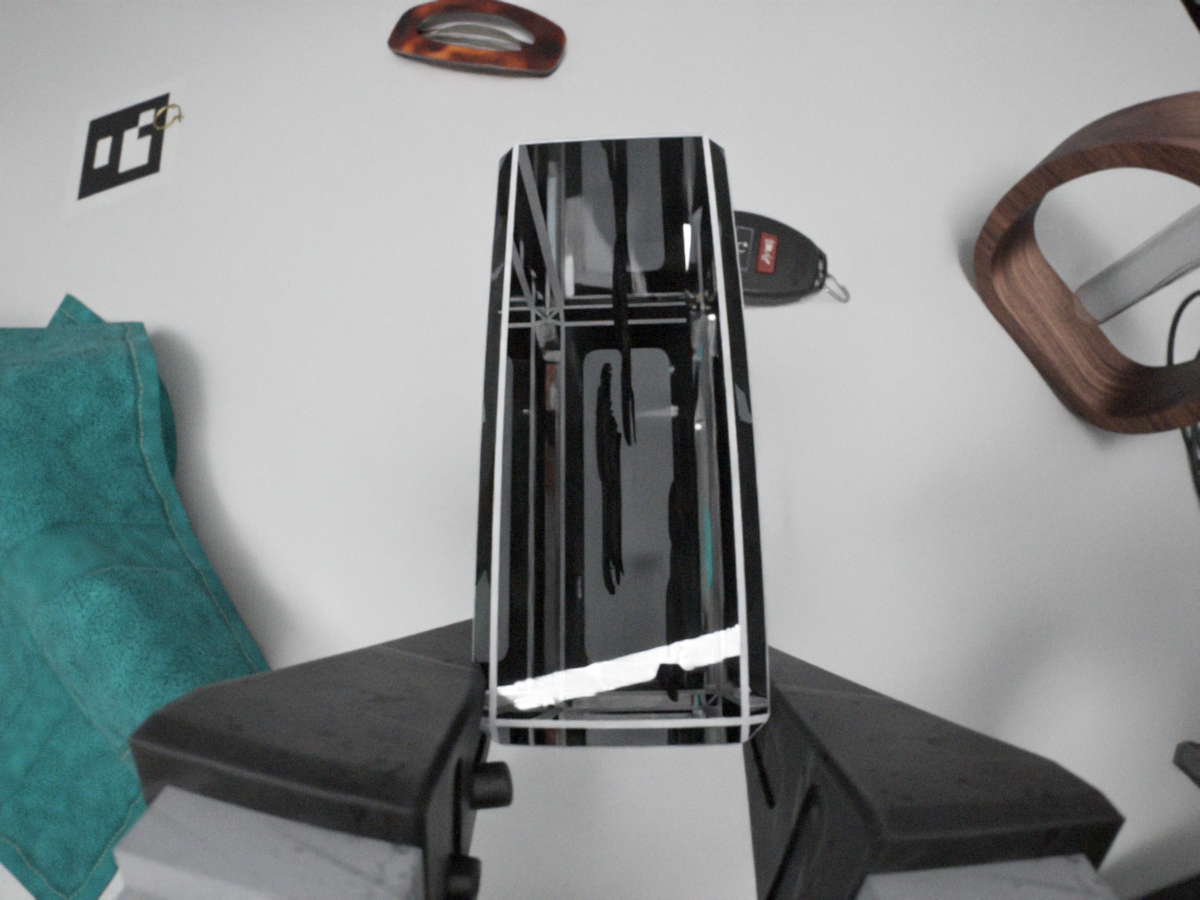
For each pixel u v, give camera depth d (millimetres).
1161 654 266
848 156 316
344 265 302
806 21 335
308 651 267
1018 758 59
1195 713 260
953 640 269
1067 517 280
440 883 54
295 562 274
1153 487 283
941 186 314
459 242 304
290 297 298
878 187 313
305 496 280
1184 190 321
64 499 195
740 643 76
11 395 195
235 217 307
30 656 248
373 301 298
